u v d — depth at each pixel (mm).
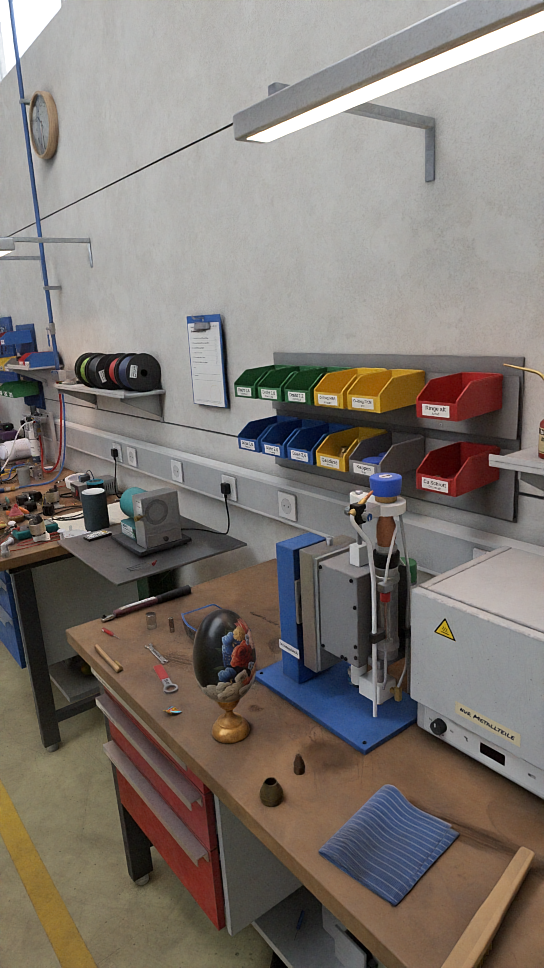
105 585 2676
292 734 1240
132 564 2041
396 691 1207
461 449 1446
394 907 859
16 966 1694
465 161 1317
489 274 1328
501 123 1237
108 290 2841
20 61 3146
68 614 2594
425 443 1535
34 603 2435
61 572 2544
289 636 1379
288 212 1787
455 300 1408
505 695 1003
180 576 2839
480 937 769
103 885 1943
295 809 1047
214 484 2325
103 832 2155
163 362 2561
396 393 1442
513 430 1336
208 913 1411
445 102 1325
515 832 970
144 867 1930
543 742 962
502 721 1018
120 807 1854
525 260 1258
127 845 1882
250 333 2049
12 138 3450
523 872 857
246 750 1201
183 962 1687
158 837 1581
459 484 1299
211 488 2348
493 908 807
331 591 1220
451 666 1084
